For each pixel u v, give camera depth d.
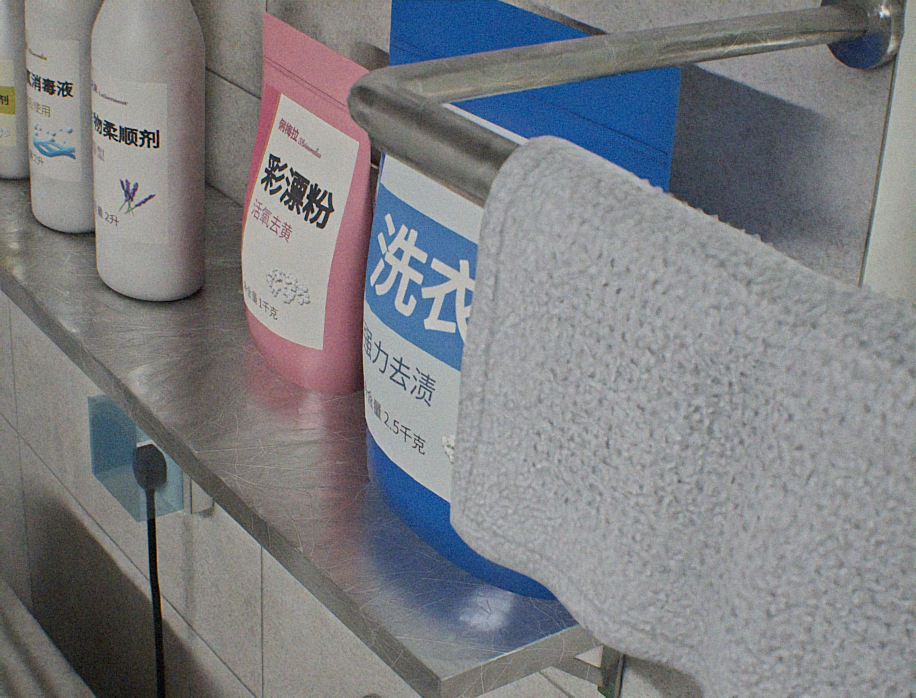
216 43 1.341
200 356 1.122
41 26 1.221
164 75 1.110
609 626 0.523
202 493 1.536
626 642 0.519
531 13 0.821
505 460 0.555
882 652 0.432
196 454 1.010
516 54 0.658
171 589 1.694
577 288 0.503
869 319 0.428
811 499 0.438
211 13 1.336
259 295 1.096
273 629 1.509
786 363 0.440
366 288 0.945
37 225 1.308
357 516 0.957
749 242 0.467
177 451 1.031
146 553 1.728
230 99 1.342
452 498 0.585
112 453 1.742
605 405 0.504
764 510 0.453
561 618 0.879
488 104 0.863
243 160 1.347
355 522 0.951
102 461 1.773
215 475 0.991
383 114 0.588
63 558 1.964
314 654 1.451
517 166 0.525
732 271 0.460
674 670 1.031
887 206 0.818
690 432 0.480
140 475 1.538
